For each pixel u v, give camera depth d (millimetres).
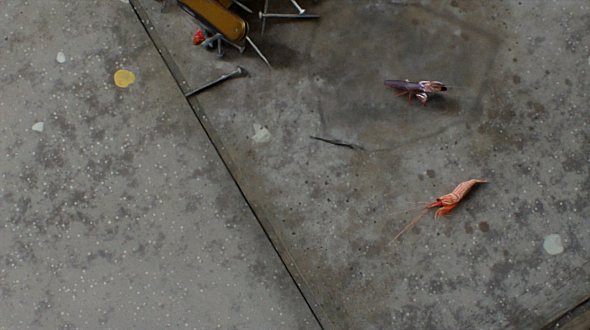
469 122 1068
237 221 1049
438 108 1071
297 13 1091
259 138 1066
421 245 1044
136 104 1073
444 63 1080
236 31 1040
